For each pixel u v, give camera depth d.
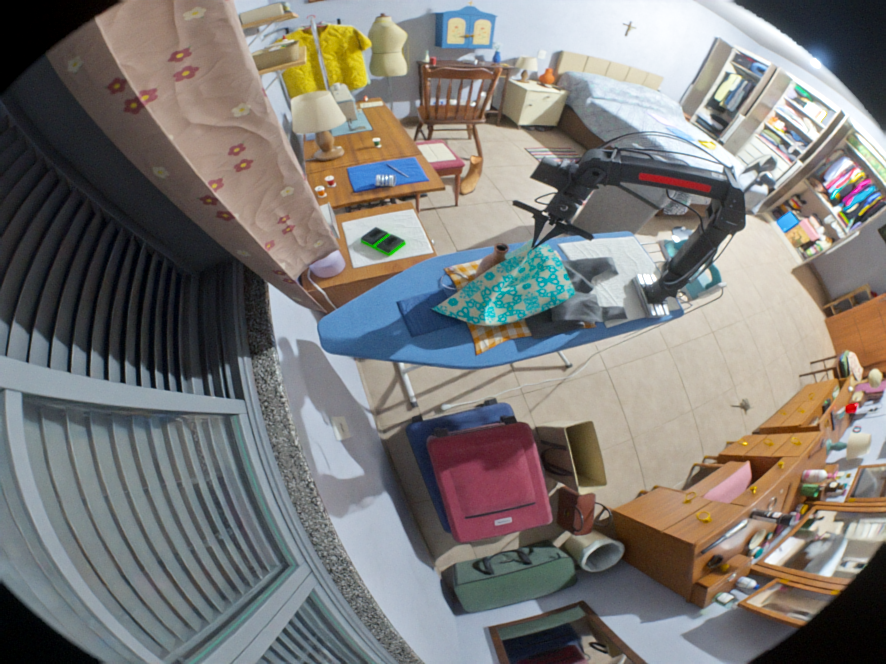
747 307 1.655
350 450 0.813
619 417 1.419
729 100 1.345
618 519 1.062
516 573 0.917
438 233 1.802
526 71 1.652
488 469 0.926
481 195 1.927
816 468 0.547
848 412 0.660
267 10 0.259
